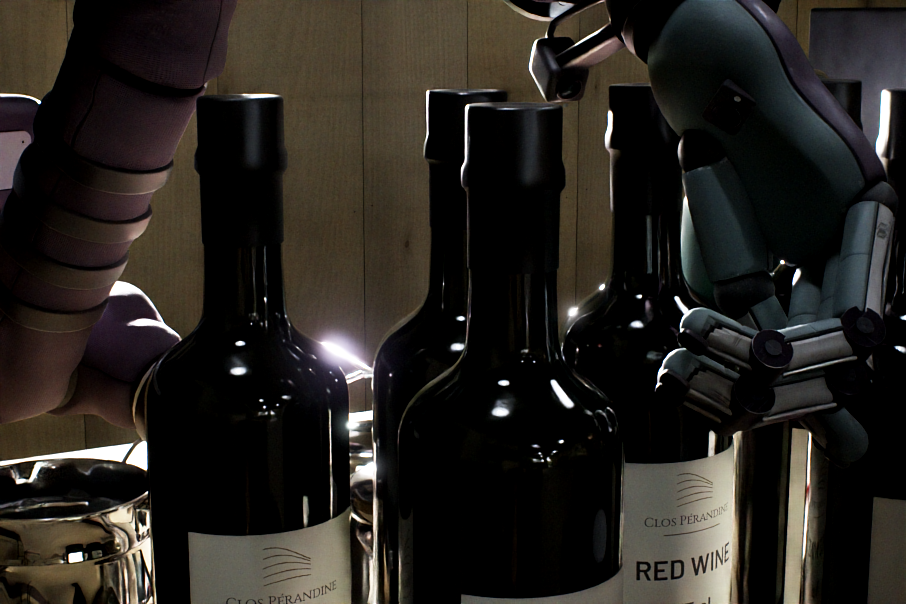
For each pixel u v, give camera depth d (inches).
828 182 19.91
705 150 21.23
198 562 20.47
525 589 18.08
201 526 20.37
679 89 21.07
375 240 113.38
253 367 20.26
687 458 23.67
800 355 18.43
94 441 105.06
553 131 18.13
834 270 20.15
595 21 119.84
